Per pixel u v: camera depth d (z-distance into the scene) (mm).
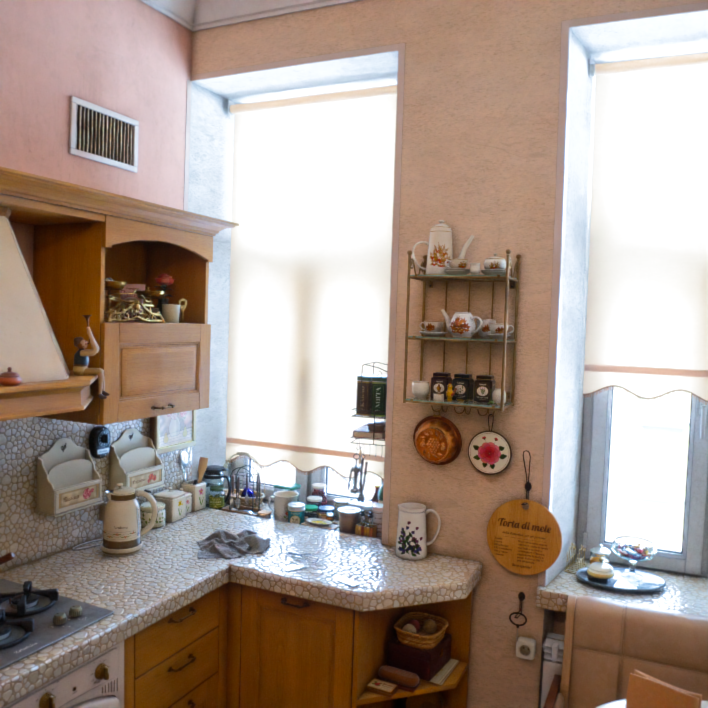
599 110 2690
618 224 2674
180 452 3187
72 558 2497
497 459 2554
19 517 2392
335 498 3321
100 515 2734
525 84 2505
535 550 2496
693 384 2577
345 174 3163
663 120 2593
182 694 2341
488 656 2624
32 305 1988
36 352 1959
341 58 2812
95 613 2029
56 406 1957
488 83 2562
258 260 3374
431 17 2647
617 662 2284
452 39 2615
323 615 2399
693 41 2496
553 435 2500
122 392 2371
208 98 3262
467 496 2642
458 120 2615
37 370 1946
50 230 2366
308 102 3195
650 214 2623
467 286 2619
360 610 2283
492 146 2563
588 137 2702
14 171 1845
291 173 3283
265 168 3343
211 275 3357
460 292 2632
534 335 2518
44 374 1965
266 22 2960
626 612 2297
